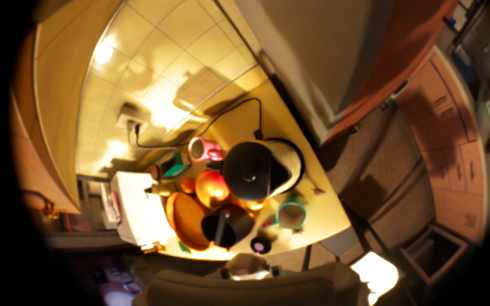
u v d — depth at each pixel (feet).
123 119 0.995
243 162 0.854
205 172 1.429
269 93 1.744
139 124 1.182
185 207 1.720
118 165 1.687
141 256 1.519
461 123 0.780
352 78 0.203
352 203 3.282
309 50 0.296
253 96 1.807
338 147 3.913
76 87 0.287
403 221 2.252
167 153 2.120
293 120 1.566
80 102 0.550
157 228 1.363
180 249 1.567
